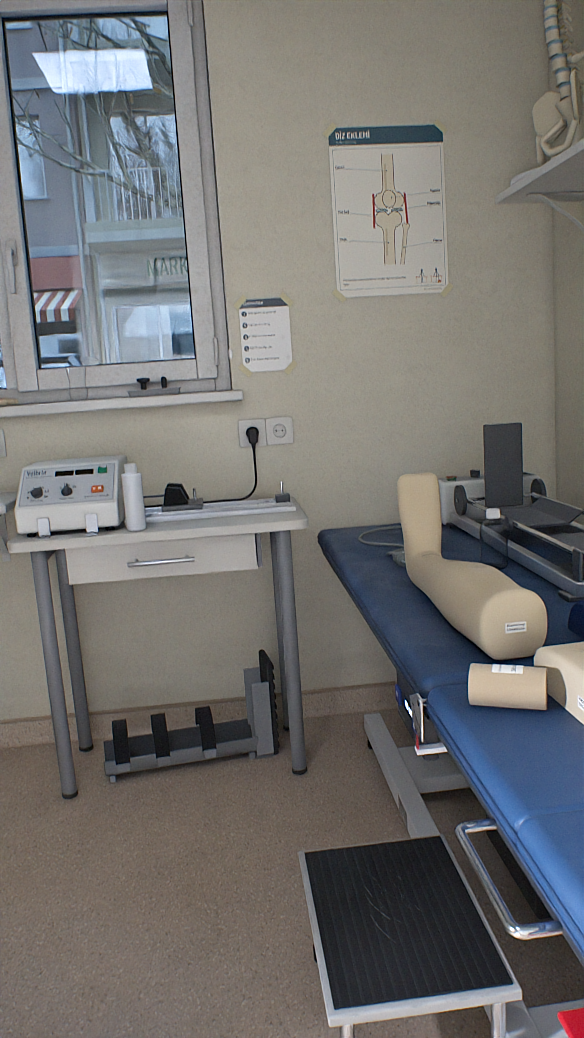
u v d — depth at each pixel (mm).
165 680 2480
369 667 2540
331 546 2152
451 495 2280
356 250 2314
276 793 2073
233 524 1995
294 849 1818
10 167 2225
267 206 2272
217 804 2037
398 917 1243
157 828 1942
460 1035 1266
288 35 2199
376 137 2265
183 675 2483
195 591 2442
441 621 1440
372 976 1121
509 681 1034
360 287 2333
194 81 2235
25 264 2286
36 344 2348
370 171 2280
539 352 2423
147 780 2186
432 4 2222
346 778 2127
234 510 2128
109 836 1918
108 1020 1344
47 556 2073
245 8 2175
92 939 1553
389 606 1554
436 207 2315
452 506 2286
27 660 2426
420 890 1305
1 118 2200
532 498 2273
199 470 2381
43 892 1712
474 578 1304
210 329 2356
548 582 1645
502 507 2301
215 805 2033
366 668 2540
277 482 2410
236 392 2303
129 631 2442
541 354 2425
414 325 2371
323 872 1371
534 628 1212
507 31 2254
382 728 2223
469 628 1261
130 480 1956
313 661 2518
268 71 2210
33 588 2390
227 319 2252
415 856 1400
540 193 2016
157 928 1575
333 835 1864
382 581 1742
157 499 2383
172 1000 1382
